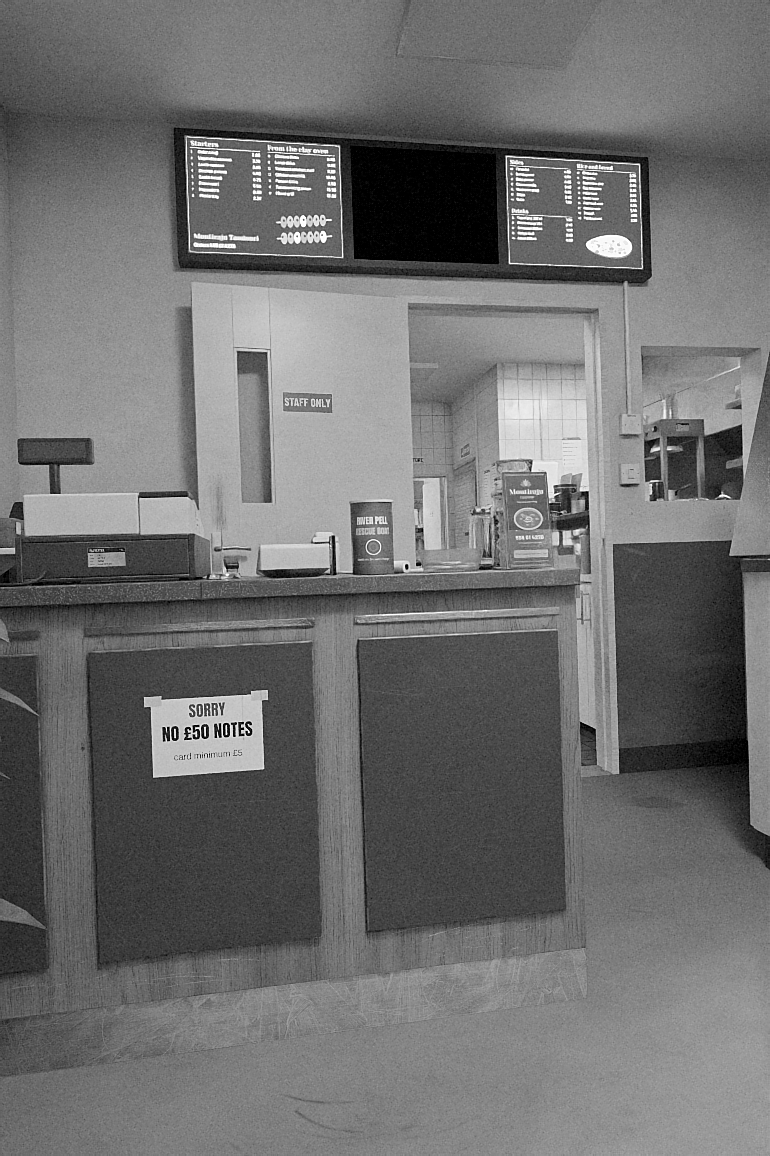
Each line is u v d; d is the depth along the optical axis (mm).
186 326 2967
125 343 2928
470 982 1569
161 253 2950
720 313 3351
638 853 2390
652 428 3838
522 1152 1198
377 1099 1327
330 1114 1294
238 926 1476
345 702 1519
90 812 1438
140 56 2572
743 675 3376
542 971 1595
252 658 1479
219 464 2830
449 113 2955
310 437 2935
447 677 1545
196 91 2769
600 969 1723
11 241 2858
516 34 2456
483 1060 1422
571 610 1599
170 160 2954
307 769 1498
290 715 1492
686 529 3327
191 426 2971
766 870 2231
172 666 1454
